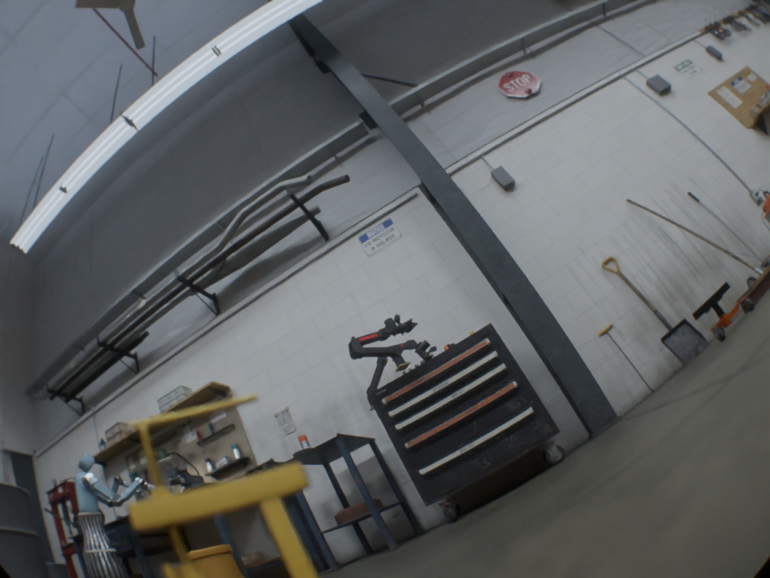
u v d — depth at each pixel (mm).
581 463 1447
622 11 4207
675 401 1178
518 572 492
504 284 2859
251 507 3150
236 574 2030
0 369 4724
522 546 656
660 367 2546
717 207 2778
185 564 566
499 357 2495
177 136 6152
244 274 4370
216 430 3546
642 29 3959
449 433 2393
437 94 4519
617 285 2904
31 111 4675
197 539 3160
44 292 6167
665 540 278
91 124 5504
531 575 443
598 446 1644
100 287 5363
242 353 3805
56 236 6536
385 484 2909
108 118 5598
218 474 3356
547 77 4114
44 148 5260
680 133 3152
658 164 3132
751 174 2724
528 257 3252
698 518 266
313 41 4362
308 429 3290
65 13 3896
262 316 3891
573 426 2631
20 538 965
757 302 1720
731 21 3383
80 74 4783
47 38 4005
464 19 4985
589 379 2481
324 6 5821
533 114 3971
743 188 2722
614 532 412
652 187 3079
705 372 1213
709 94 3158
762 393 435
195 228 5010
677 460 519
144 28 4817
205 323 4317
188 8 4916
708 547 200
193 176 5470
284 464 2481
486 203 3572
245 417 3524
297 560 625
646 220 2999
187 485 2608
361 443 2880
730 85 3089
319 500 3008
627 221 3059
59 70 4508
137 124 3857
